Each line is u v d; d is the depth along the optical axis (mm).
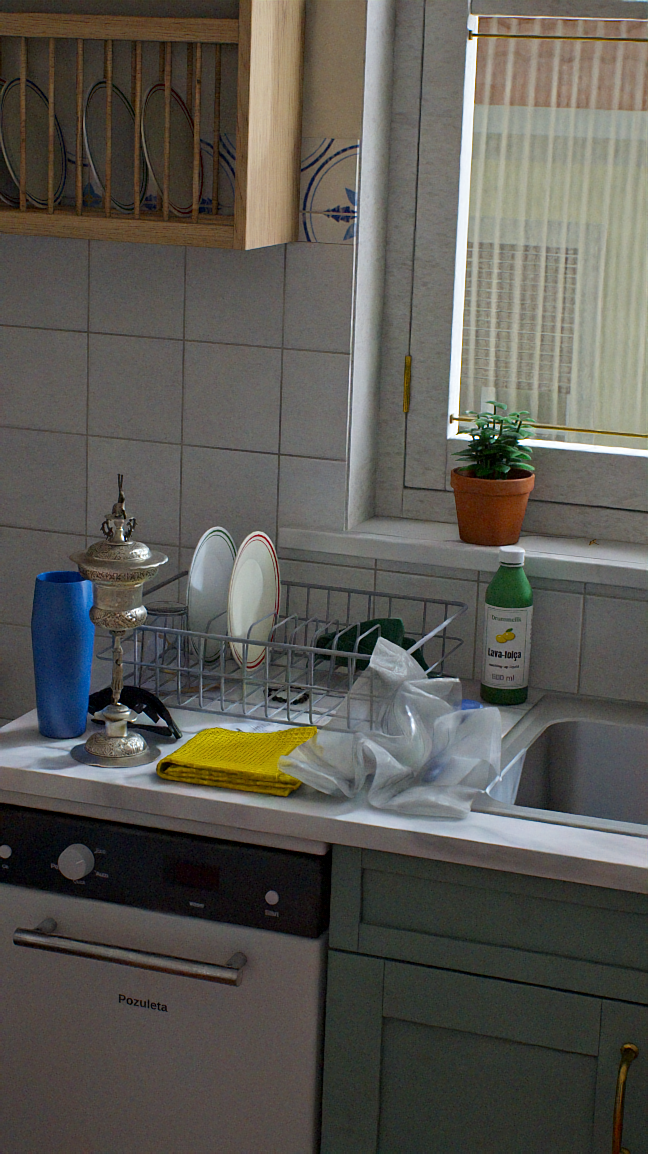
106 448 3134
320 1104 2580
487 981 2454
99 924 2604
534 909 2424
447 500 3102
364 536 3001
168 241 2824
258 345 3018
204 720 2778
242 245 2785
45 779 2556
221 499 3087
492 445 2946
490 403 2982
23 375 3156
